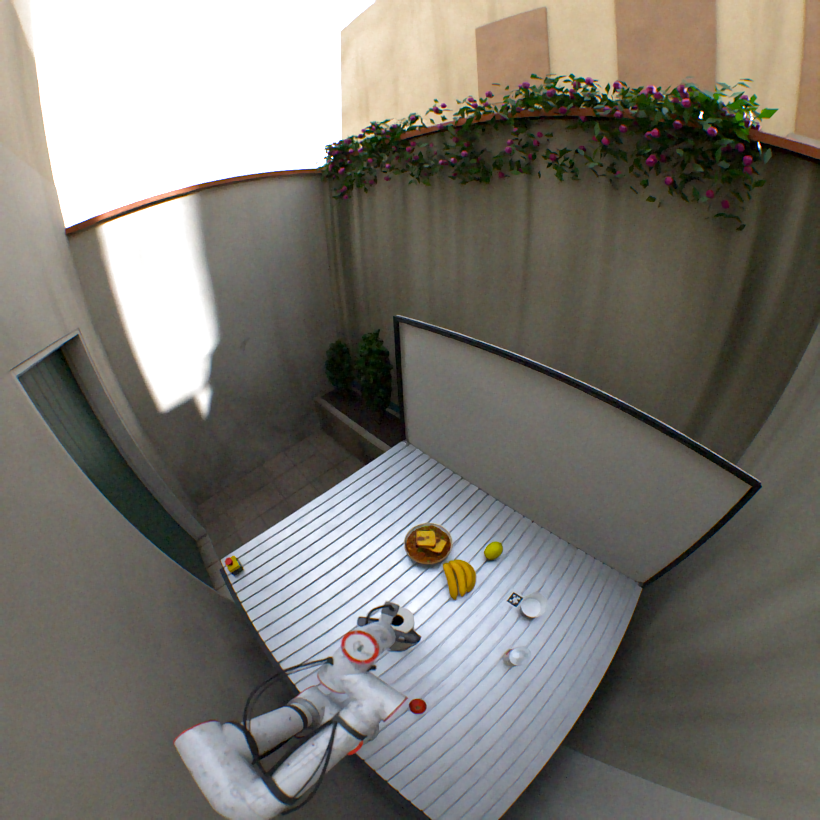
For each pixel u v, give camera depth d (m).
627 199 0.689
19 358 0.269
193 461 2.051
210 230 1.398
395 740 0.478
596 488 0.912
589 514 0.980
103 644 0.226
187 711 0.292
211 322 1.776
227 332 1.928
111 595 0.372
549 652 0.719
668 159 0.441
